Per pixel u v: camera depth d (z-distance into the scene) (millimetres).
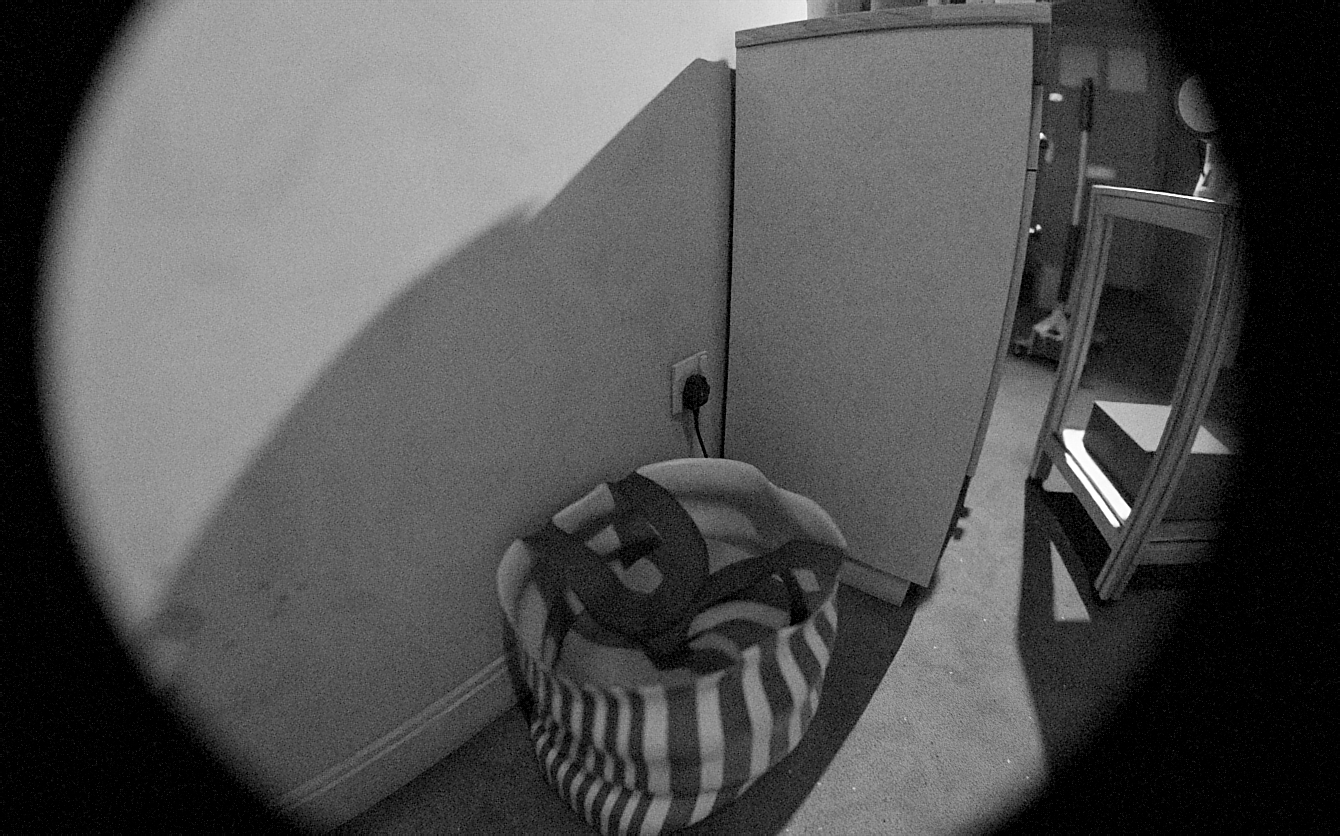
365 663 427
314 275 344
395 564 442
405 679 468
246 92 276
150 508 268
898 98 549
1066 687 517
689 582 533
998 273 528
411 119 376
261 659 341
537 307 522
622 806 401
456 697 518
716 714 365
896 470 678
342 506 392
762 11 741
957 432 606
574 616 658
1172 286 2293
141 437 261
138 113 224
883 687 592
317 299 350
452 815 434
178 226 263
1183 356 1680
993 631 649
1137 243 2845
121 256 236
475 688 539
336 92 325
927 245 576
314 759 383
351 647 413
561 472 601
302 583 370
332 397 372
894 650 650
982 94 484
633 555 711
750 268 757
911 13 503
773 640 388
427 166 396
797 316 725
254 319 315
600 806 406
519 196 475
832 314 687
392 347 406
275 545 348
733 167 762
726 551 631
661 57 585
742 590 564
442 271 429
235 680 321
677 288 711
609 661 470
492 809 448
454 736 517
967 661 607
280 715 355
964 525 902
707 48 651
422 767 482
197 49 241
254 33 267
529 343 523
